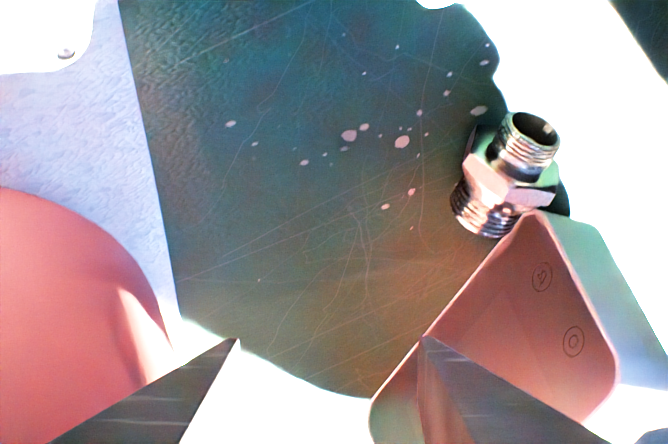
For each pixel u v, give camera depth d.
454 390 0.170
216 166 0.395
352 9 0.368
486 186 0.397
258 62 0.372
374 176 0.415
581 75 0.408
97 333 0.349
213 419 0.175
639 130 0.432
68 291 0.354
